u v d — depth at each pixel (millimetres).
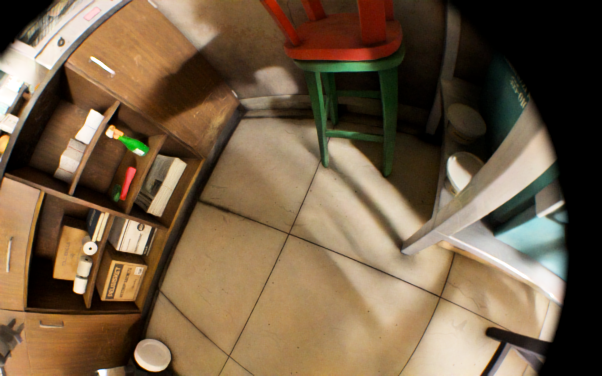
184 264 970
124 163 936
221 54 612
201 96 742
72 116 628
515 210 120
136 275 939
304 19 340
